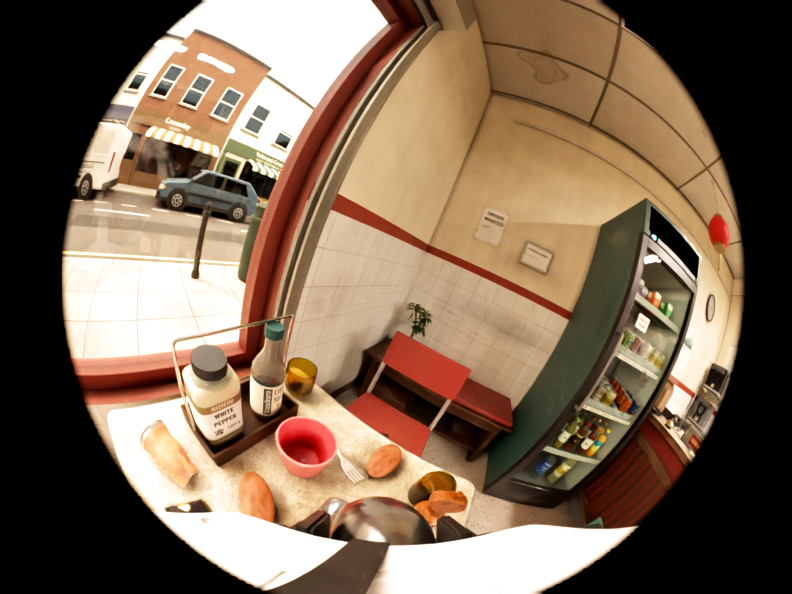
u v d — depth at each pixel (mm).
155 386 257
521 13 368
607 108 713
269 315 634
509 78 1112
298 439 303
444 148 1163
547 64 731
